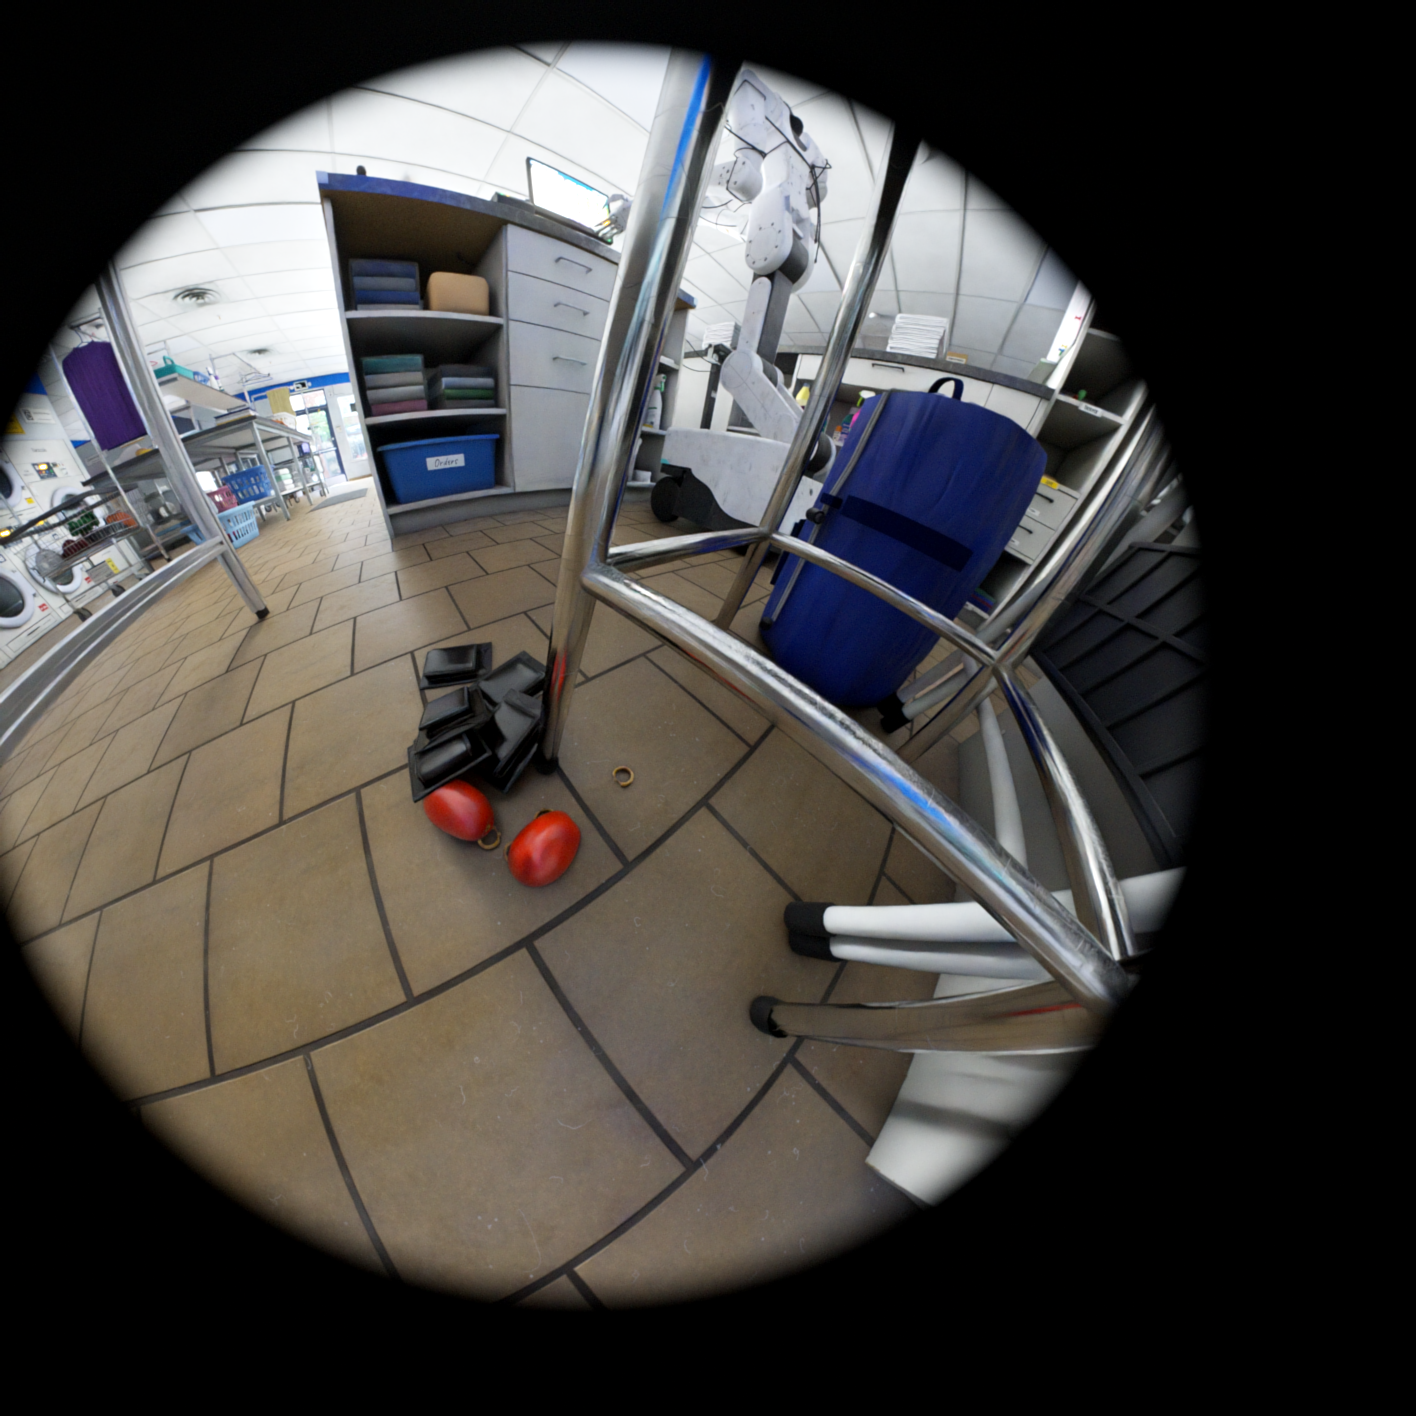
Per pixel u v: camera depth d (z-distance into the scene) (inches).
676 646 3.56
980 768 8.30
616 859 8.26
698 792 10.05
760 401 23.85
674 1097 3.30
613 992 5.40
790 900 6.94
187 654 13.97
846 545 9.90
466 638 16.33
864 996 4.25
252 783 8.16
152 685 10.91
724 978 5.50
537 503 44.23
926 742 6.78
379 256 13.25
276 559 31.40
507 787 9.19
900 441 6.29
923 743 6.90
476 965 5.67
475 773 9.82
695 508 33.17
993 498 4.60
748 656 2.92
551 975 5.69
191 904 4.18
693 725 12.43
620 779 10.41
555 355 27.04
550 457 37.62
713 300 84.32
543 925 6.69
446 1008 4.70
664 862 8.18
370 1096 2.58
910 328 17.87
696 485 31.99
